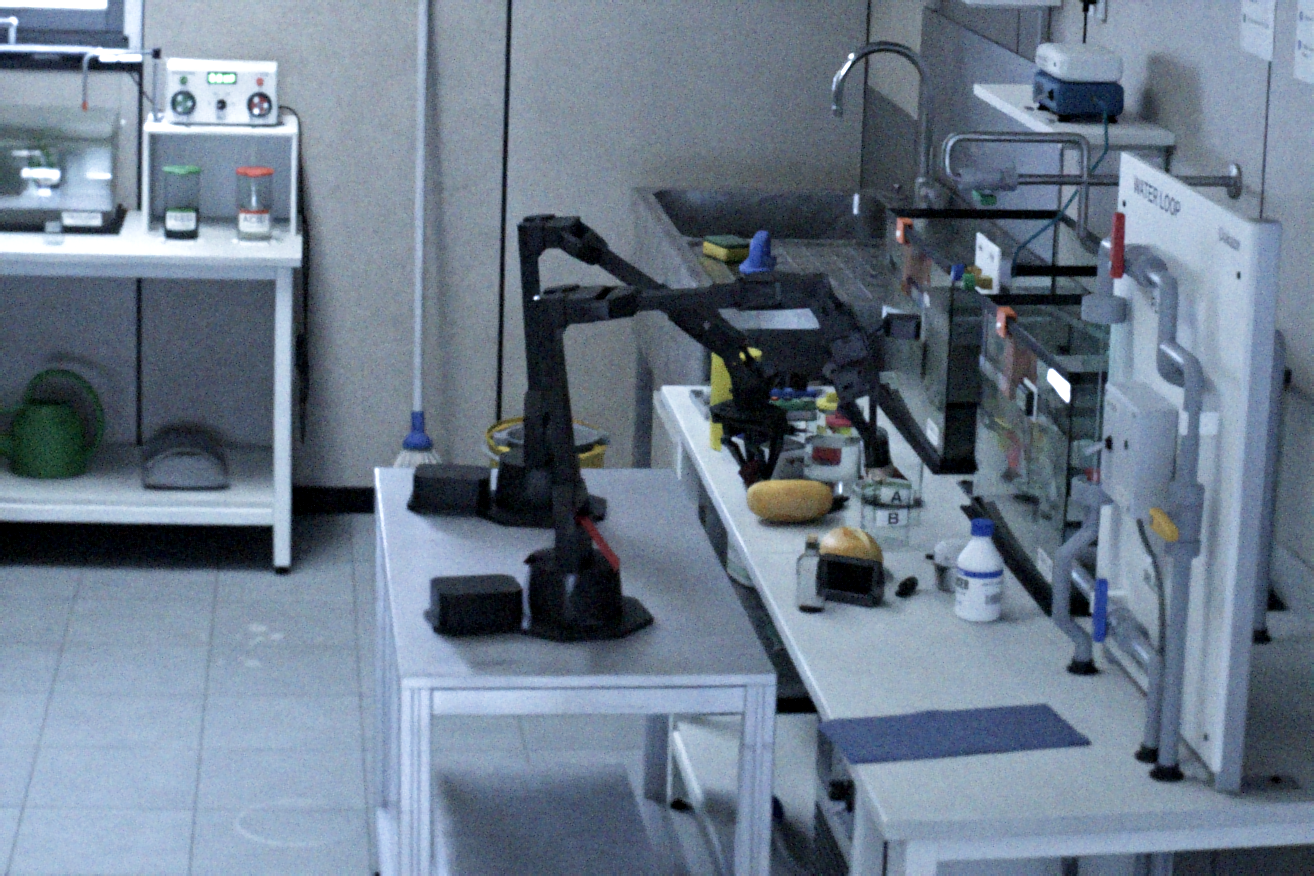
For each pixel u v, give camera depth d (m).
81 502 6.162
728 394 4.519
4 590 6.002
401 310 6.745
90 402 6.639
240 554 6.383
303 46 6.643
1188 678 3.199
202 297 6.660
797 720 5.005
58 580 6.100
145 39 6.577
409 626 3.770
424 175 6.613
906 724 3.306
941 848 3.045
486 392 6.800
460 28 6.702
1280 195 3.943
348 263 6.712
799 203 6.206
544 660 3.662
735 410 4.332
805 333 5.668
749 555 3.974
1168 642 3.145
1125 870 3.761
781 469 4.380
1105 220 4.809
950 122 5.951
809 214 6.211
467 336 6.779
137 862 4.606
